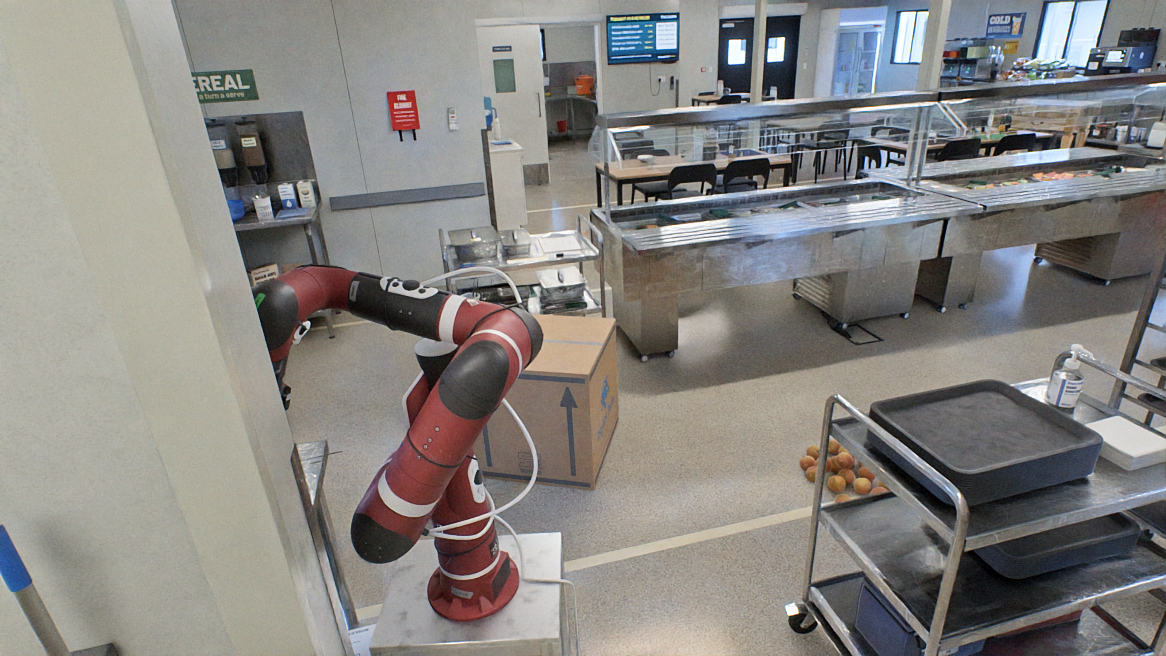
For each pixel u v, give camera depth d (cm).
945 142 685.2
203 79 441.4
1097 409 193.4
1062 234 460.7
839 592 216.6
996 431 169.3
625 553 263.5
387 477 109.4
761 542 265.8
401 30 460.3
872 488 293.5
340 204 493.2
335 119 471.8
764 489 296.4
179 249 73.7
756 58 797.8
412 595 146.3
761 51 792.1
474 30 472.1
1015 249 586.2
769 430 339.9
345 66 460.2
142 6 71.7
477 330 108.1
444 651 135.4
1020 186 439.1
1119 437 172.3
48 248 79.4
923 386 373.5
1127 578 175.7
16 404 85.4
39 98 65.1
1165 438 177.2
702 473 309.3
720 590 243.9
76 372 85.8
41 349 83.6
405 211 509.7
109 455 91.2
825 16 1376.8
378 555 115.1
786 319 468.8
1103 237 490.9
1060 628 199.8
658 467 315.2
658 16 896.4
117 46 65.1
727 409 360.7
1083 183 436.0
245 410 85.2
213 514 87.5
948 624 165.0
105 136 67.8
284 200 457.3
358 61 461.1
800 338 439.0
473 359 99.9
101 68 65.4
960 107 1232.0
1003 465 153.3
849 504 207.3
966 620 165.9
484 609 140.0
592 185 930.3
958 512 143.5
